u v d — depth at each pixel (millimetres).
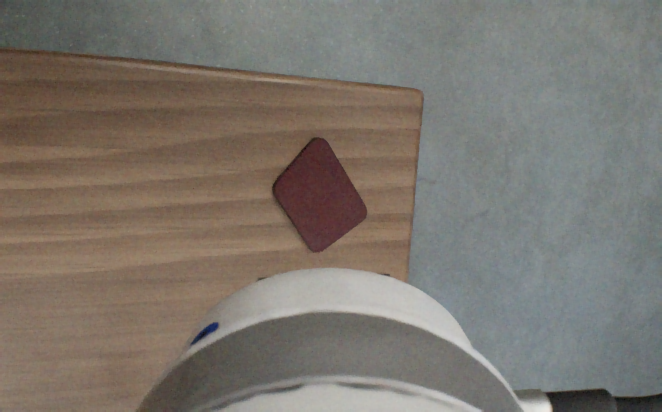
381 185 313
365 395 73
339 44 1099
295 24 1060
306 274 142
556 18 1292
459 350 95
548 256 1386
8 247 246
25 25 890
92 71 249
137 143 261
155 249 271
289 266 299
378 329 90
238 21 1019
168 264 274
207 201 277
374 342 86
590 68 1352
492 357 1365
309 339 86
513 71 1266
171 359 282
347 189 302
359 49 1117
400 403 72
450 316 143
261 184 286
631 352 1562
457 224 1269
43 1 895
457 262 1284
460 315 1309
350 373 77
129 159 261
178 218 273
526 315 1387
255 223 288
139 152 262
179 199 272
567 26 1307
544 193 1352
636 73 1415
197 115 269
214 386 81
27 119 242
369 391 74
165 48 979
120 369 273
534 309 1394
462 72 1216
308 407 70
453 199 1255
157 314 276
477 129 1252
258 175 285
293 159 291
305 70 1080
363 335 87
